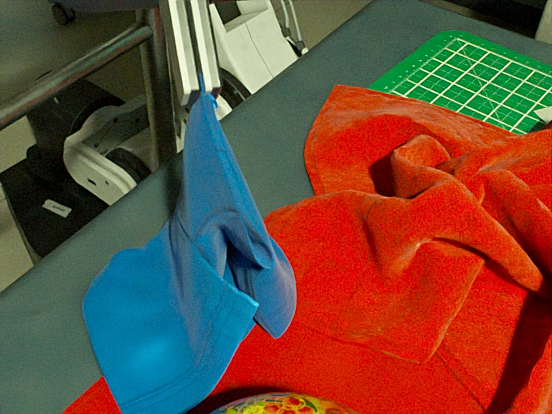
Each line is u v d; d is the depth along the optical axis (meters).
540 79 0.688
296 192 0.567
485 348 0.460
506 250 0.454
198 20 0.332
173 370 0.439
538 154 0.530
